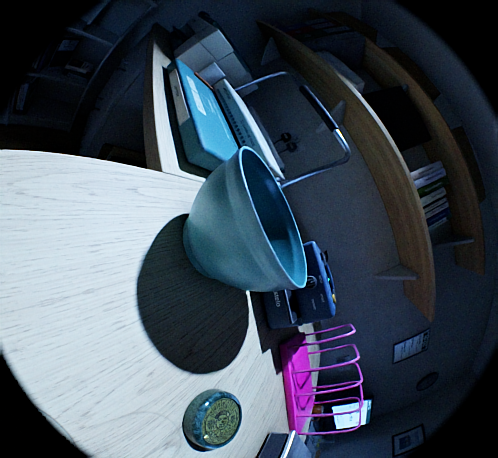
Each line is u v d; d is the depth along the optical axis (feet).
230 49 1.082
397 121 1.264
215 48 1.019
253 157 0.612
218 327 0.568
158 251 0.476
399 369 1.730
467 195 0.828
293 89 2.372
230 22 1.536
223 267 0.430
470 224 0.865
